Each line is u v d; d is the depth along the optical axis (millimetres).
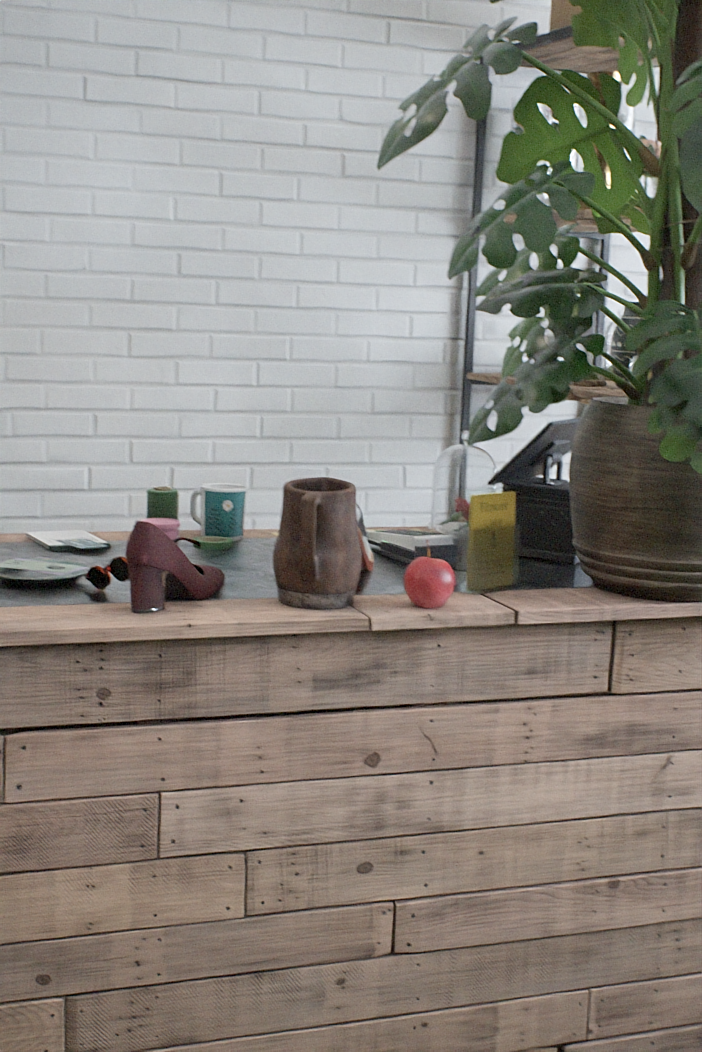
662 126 2247
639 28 2496
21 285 3299
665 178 2254
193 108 3363
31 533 2583
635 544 2224
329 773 2122
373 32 3477
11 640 1903
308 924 2153
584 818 2298
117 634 1950
